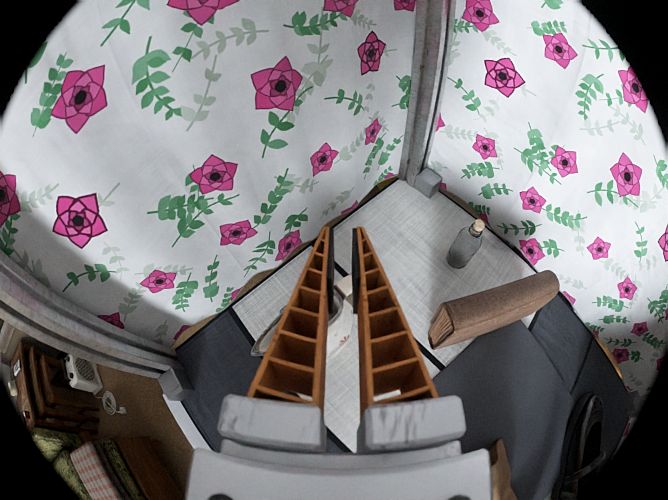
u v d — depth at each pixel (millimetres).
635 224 138
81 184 121
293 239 399
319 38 188
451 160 402
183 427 272
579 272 272
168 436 769
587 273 257
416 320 343
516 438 218
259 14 133
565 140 197
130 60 100
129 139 142
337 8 165
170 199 208
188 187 219
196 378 314
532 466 178
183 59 124
